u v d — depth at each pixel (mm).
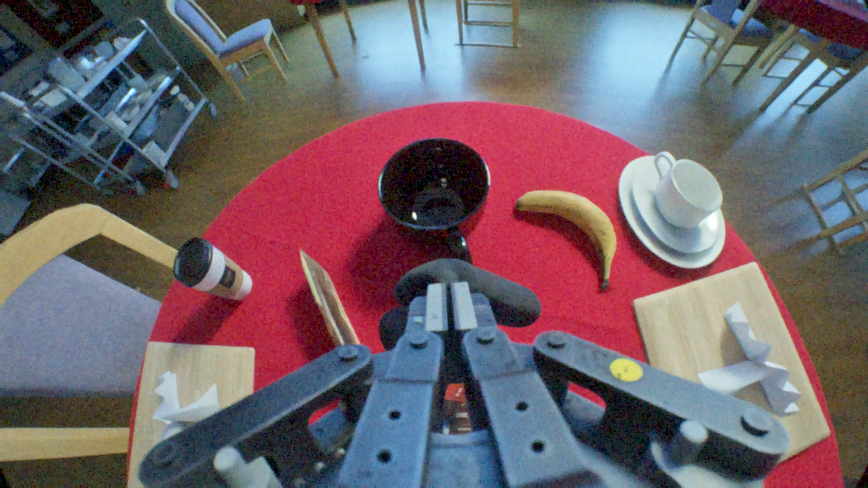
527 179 394
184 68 2886
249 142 1708
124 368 351
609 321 295
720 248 292
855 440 536
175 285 387
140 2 1972
